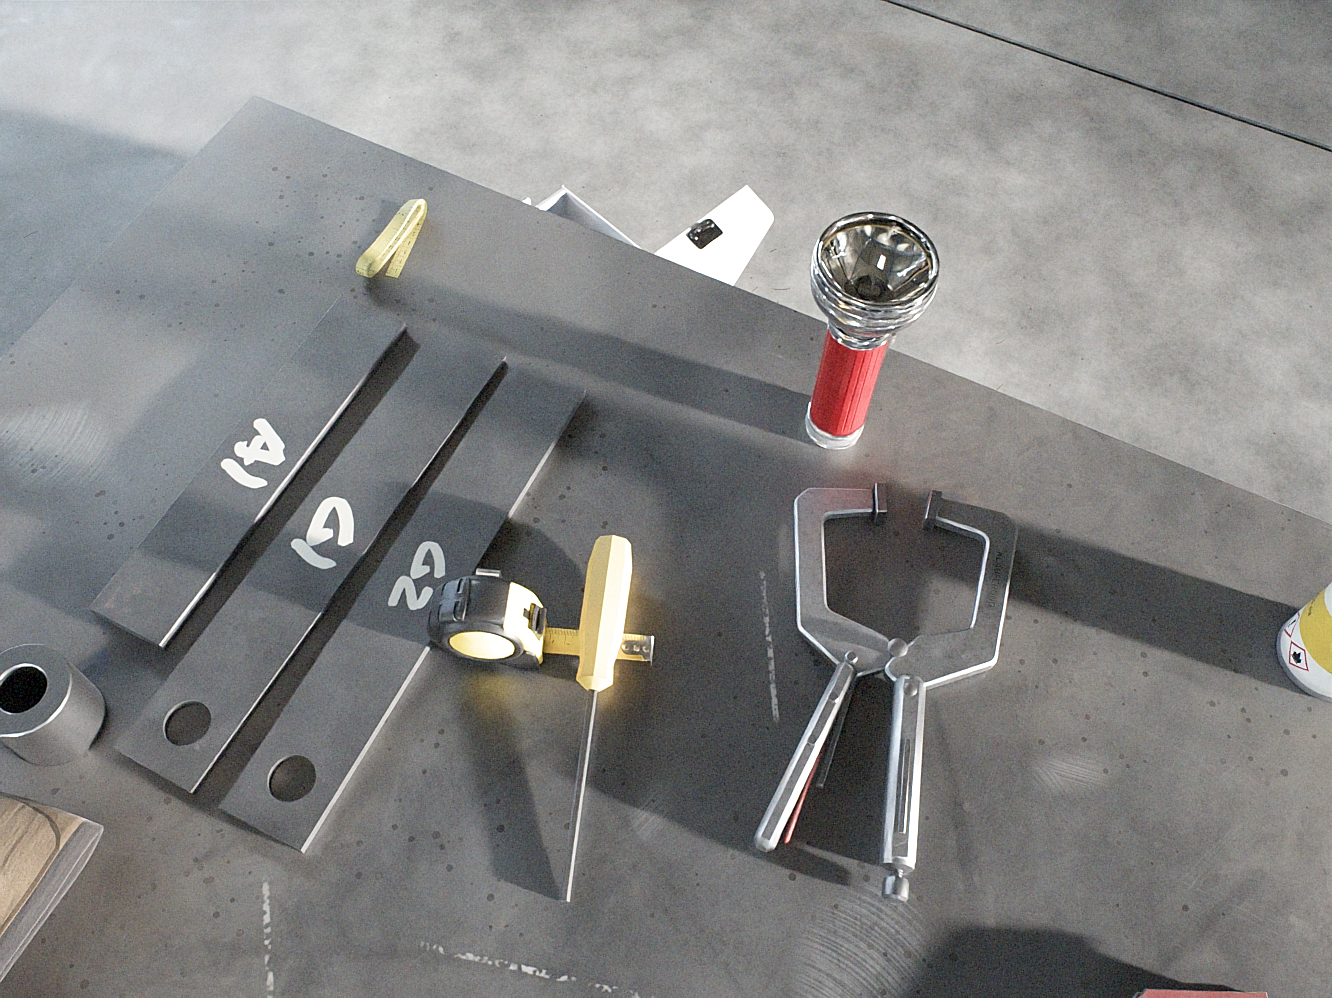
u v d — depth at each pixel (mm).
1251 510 891
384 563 844
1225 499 895
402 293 971
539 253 995
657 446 906
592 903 743
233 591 840
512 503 870
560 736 794
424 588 835
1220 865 763
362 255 969
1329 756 800
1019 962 731
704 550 864
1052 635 838
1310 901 753
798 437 913
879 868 757
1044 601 850
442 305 966
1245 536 880
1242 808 781
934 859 761
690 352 949
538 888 746
